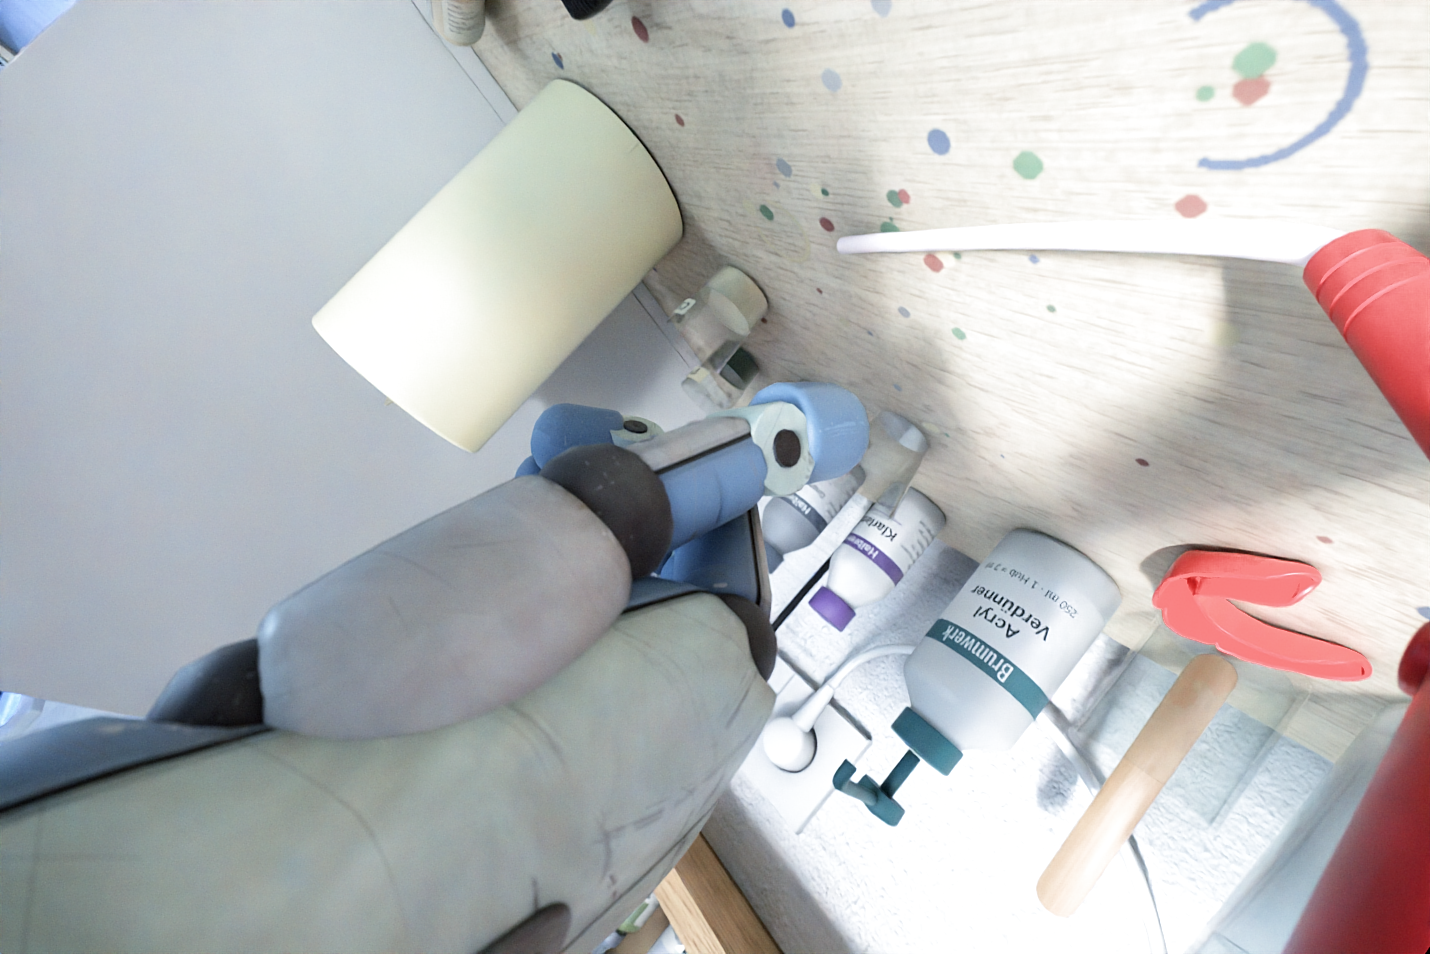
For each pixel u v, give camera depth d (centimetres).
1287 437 15.6
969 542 39.6
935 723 29.4
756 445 8.2
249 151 29.5
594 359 45.7
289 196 31.1
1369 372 7.7
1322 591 19.3
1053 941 32.0
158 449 32.3
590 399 47.0
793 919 38.5
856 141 18.1
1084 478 23.8
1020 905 33.4
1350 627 19.7
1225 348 14.8
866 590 37.8
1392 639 18.8
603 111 27.1
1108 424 20.2
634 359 47.8
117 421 30.8
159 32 26.3
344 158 31.7
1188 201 12.7
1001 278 18.4
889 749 41.2
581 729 5.2
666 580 7.2
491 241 26.4
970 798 37.3
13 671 32.7
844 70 16.3
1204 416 17.0
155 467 32.5
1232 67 10.5
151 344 30.4
